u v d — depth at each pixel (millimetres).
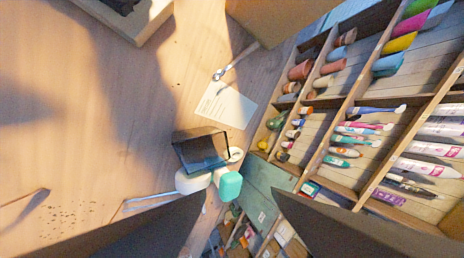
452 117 602
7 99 93
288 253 975
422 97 621
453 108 548
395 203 685
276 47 228
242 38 182
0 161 102
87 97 116
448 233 530
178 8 129
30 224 128
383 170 655
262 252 1085
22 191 116
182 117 177
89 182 143
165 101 156
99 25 104
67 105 111
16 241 127
